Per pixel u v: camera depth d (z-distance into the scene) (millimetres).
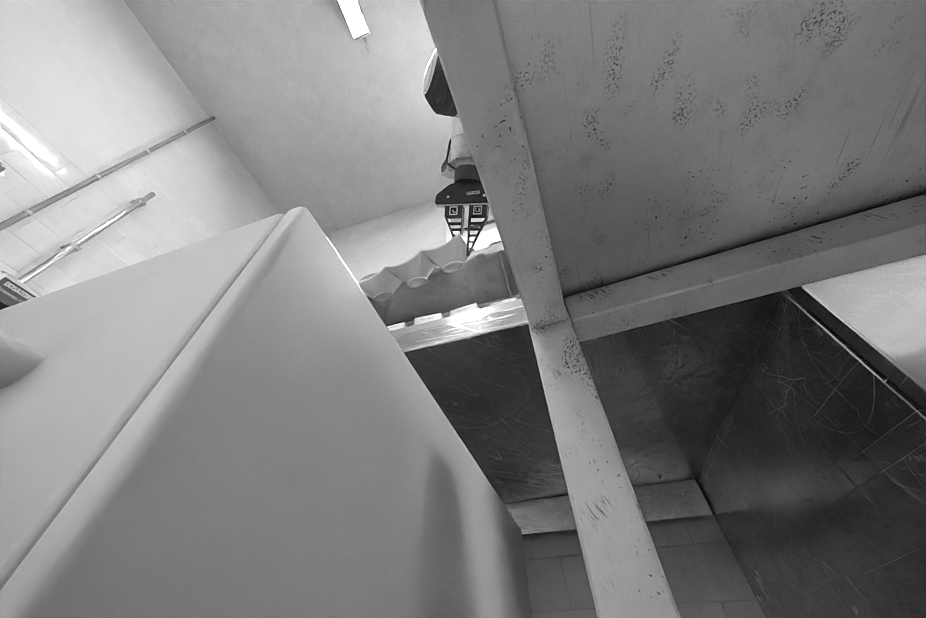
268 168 2427
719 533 776
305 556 114
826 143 229
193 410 90
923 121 221
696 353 501
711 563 746
